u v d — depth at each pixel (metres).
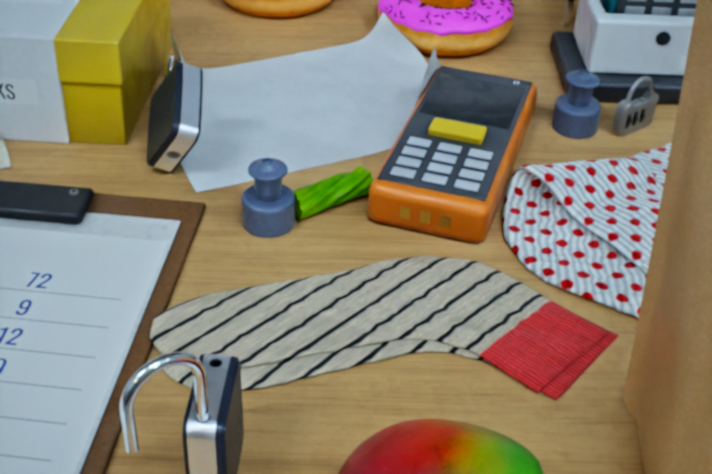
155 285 0.574
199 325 0.548
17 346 0.529
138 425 0.497
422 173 0.625
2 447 0.476
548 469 0.484
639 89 0.753
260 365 0.529
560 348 0.543
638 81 0.705
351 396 0.517
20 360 0.521
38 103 0.675
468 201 0.606
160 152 0.647
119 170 0.669
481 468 0.388
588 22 0.760
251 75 0.774
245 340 0.540
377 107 0.741
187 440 0.426
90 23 0.666
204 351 0.533
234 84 0.762
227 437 0.436
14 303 0.555
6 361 0.520
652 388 0.470
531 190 0.652
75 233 0.606
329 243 0.616
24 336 0.535
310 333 0.546
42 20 0.667
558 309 0.569
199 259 0.600
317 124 0.721
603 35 0.743
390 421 0.505
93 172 0.667
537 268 0.597
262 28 0.838
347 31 0.839
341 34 0.834
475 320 0.559
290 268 0.596
